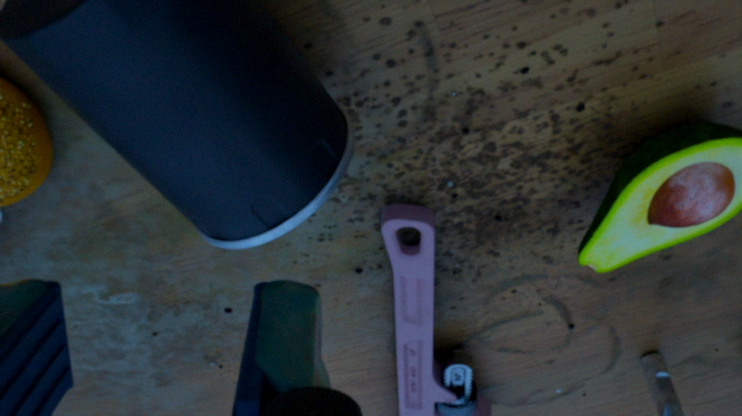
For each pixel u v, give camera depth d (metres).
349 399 0.114
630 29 0.331
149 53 0.234
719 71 0.352
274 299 0.145
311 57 0.330
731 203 0.370
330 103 0.299
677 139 0.346
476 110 0.359
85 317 0.453
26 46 0.231
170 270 0.427
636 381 0.560
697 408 0.601
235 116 0.258
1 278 0.421
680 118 0.372
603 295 0.476
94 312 0.450
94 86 0.238
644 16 0.327
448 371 0.488
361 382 0.530
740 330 0.520
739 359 0.550
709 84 0.357
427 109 0.356
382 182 0.389
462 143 0.373
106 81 0.237
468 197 0.402
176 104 0.247
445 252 0.433
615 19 0.327
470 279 0.453
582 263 0.395
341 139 0.299
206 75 0.246
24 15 0.238
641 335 0.514
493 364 0.526
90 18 0.222
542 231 0.426
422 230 0.389
